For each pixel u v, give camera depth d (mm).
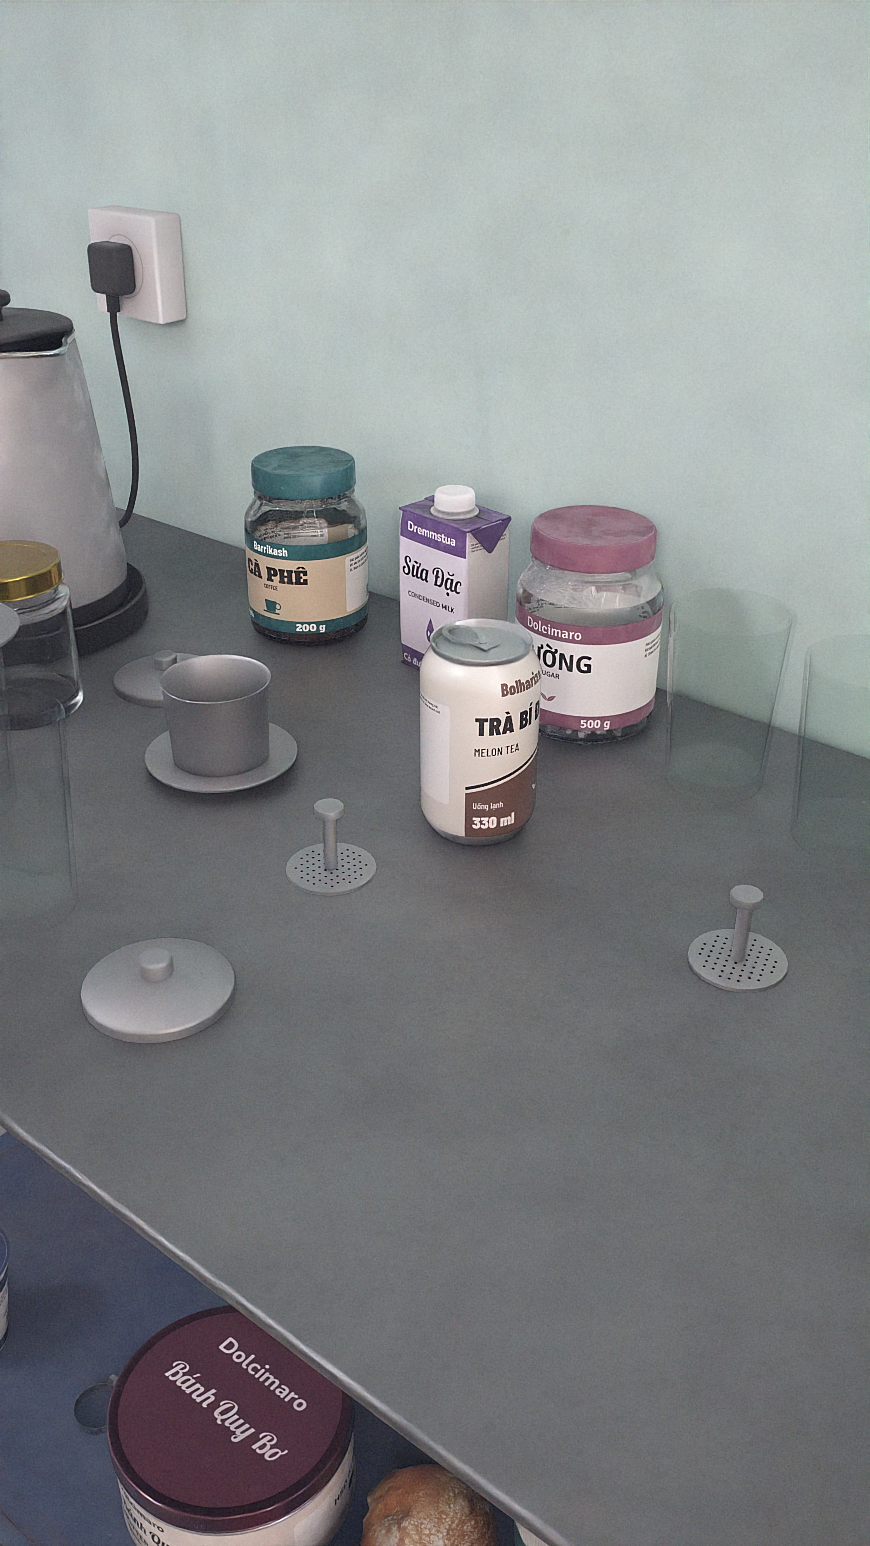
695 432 878
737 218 804
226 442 1170
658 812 806
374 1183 556
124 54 1070
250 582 1000
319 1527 1007
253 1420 1014
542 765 853
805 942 697
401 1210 543
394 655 991
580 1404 468
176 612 1056
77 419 946
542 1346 489
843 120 743
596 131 840
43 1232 1287
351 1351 486
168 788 827
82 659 983
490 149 893
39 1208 1313
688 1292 509
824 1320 498
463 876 747
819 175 764
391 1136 579
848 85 734
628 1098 599
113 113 1104
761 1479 444
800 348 811
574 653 841
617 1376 478
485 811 754
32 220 1222
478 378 972
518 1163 566
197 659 845
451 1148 573
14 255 1258
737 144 787
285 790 825
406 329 997
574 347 912
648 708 882
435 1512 985
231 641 1010
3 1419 1115
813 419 823
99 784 830
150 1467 980
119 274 1101
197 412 1179
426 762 758
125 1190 551
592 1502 437
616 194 848
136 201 1126
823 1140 577
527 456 972
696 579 921
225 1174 559
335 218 999
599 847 773
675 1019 645
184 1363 1057
